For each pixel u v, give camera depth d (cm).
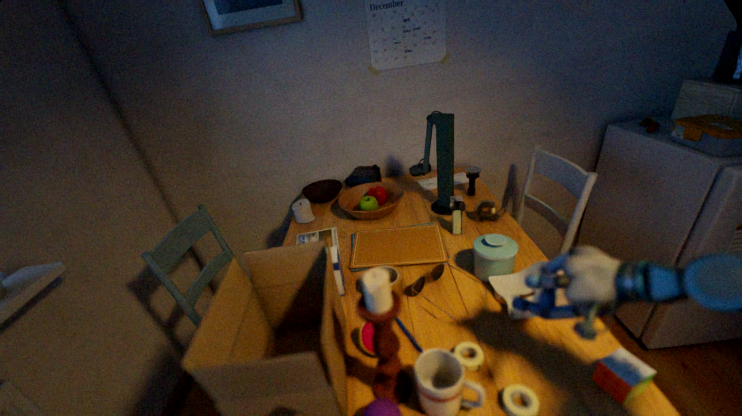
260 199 158.8
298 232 118.4
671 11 119.3
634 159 127.4
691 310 120.5
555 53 126.4
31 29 102.6
